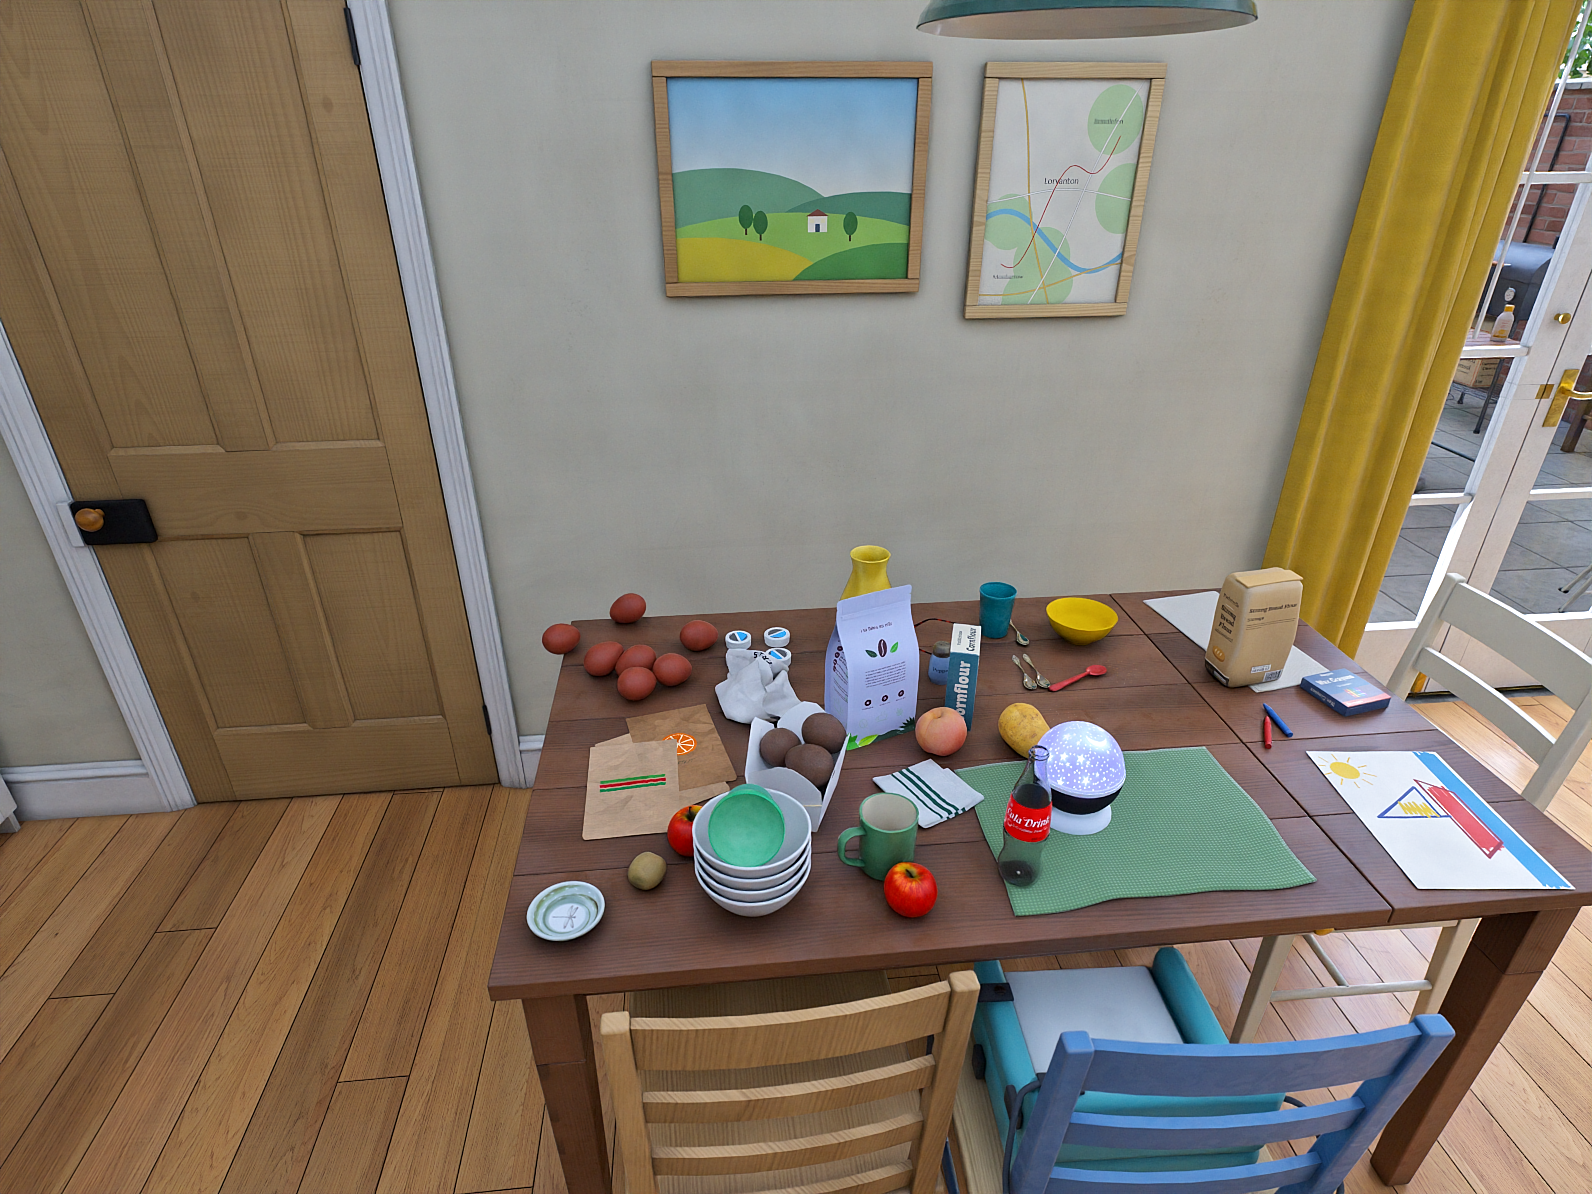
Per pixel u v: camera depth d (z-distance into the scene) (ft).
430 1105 5.618
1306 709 5.121
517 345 6.509
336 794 8.240
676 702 5.198
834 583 7.697
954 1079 3.210
